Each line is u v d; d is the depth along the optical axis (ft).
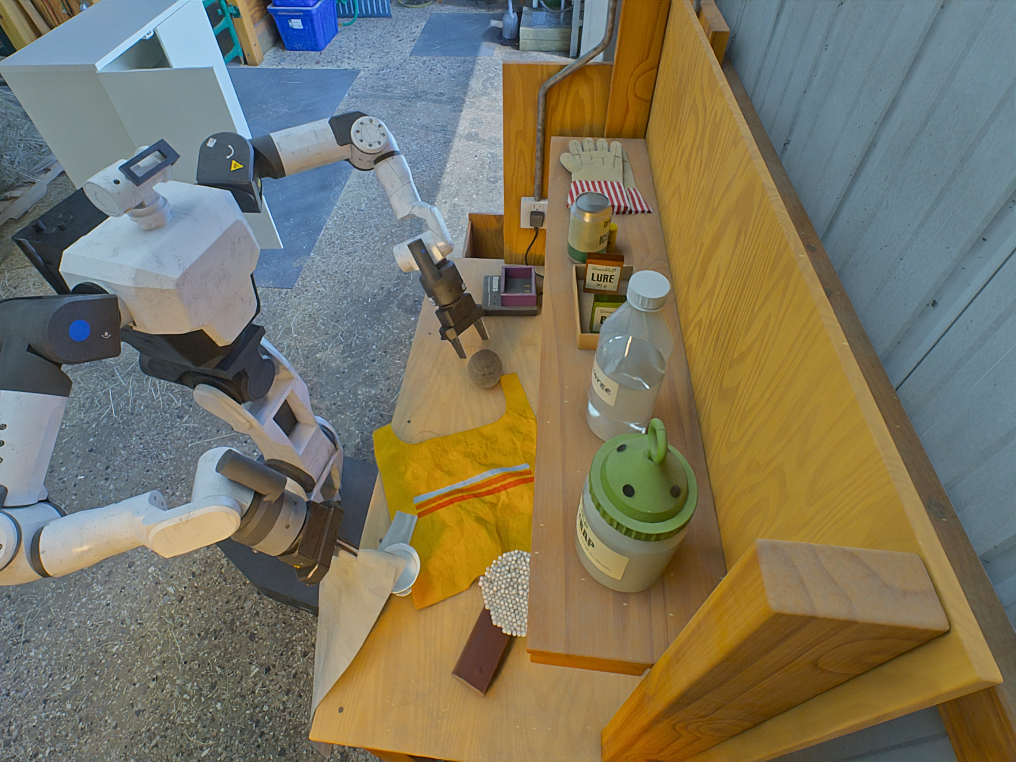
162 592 5.901
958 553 1.625
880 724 2.056
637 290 1.793
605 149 3.810
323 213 10.645
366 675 2.956
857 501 1.197
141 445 7.176
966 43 1.795
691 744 1.984
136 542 2.380
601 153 3.774
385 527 3.516
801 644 1.039
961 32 1.819
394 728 2.792
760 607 0.972
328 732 2.790
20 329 2.472
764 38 3.523
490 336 4.623
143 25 7.871
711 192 2.371
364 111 13.624
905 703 1.016
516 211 4.810
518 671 2.947
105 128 7.577
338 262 9.621
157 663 5.436
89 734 5.055
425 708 2.846
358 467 6.251
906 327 2.027
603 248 2.975
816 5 2.853
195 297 3.003
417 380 4.326
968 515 1.680
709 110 2.467
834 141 2.584
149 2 8.612
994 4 1.699
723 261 2.166
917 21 2.047
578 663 1.846
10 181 10.836
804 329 1.477
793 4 3.115
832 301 2.352
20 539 2.249
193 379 3.846
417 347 4.564
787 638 1.024
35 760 4.937
